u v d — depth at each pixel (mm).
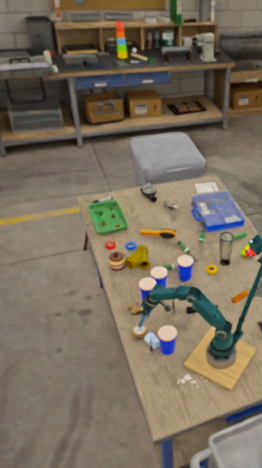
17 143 4727
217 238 2910
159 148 3505
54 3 4633
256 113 6168
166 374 2126
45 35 4614
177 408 2003
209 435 2531
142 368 2135
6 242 3794
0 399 2760
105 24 4894
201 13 5292
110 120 5132
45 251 3768
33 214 4105
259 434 1972
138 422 2754
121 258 2567
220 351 2115
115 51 5062
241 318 2192
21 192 4327
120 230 2851
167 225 2952
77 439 2633
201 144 5411
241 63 5647
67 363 3003
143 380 2088
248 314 2460
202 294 2005
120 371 3004
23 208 4152
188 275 2567
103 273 2567
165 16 5295
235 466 1856
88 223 2878
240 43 5777
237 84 6103
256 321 2430
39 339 3117
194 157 3471
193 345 2267
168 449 2101
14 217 4044
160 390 2060
